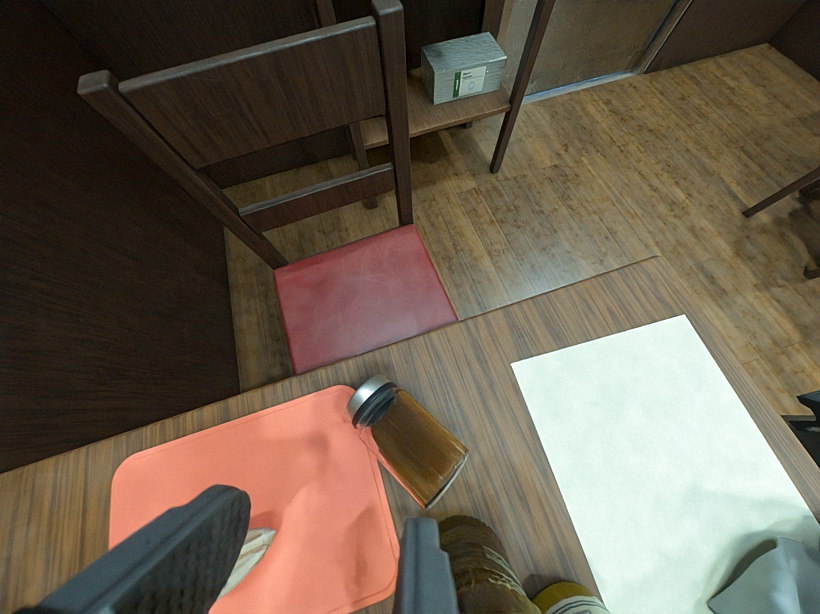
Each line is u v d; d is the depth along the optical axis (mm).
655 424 245
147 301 743
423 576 65
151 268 791
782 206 1203
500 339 277
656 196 1245
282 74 329
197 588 74
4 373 433
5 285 468
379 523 226
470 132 1428
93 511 238
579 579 210
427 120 1014
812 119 1378
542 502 228
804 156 1296
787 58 1549
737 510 220
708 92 1471
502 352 273
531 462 239
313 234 1242
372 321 580
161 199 924
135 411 618
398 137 456
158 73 297
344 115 399
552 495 230
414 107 1041
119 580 55
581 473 234
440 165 1357
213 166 1244
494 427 249
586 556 214
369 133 1001
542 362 267
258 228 532
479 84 1015
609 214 1221
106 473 248
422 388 264
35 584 221
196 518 73
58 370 504
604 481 231
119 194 762
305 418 256
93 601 50
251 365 1045
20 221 517
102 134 768
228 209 464
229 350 1026
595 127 1409
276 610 209
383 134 997
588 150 1356
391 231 658
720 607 194
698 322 276
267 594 212
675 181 1271
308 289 612
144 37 823
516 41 1214
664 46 1417
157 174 943
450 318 576
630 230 1188
